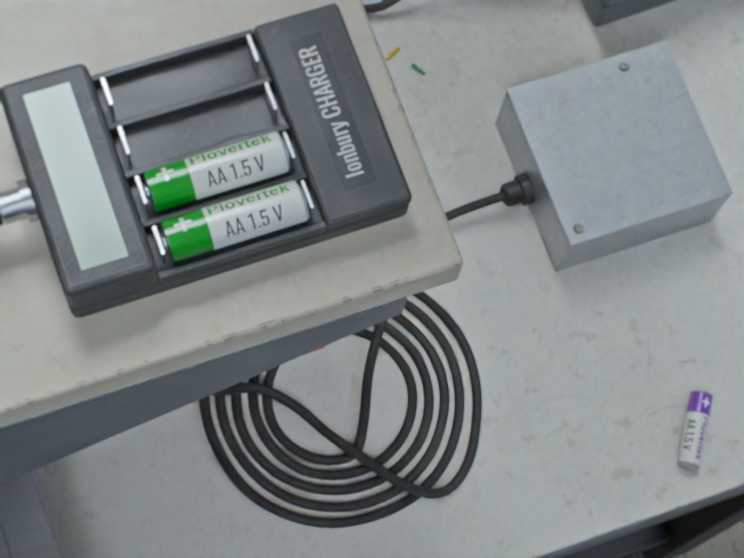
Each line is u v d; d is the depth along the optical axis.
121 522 1.011
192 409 1.033
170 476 1.020
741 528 1.962
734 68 1.122
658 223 1.046
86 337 0.566
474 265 1.071
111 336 0.567
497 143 1.095
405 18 1.114
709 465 1.047
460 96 1.102
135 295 0.563
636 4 1.102
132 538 1.009
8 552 0.881
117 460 1.021
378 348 1.041
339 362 1.047
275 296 0.575
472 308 1.063
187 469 1.022
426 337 1.050
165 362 0.569
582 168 1.037
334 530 1.019
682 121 1.050
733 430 1.054
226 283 0.575
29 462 0.636
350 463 1.030
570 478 1.038
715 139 1.107
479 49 1.112
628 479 1.040
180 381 0.600
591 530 1.030
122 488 1.016
